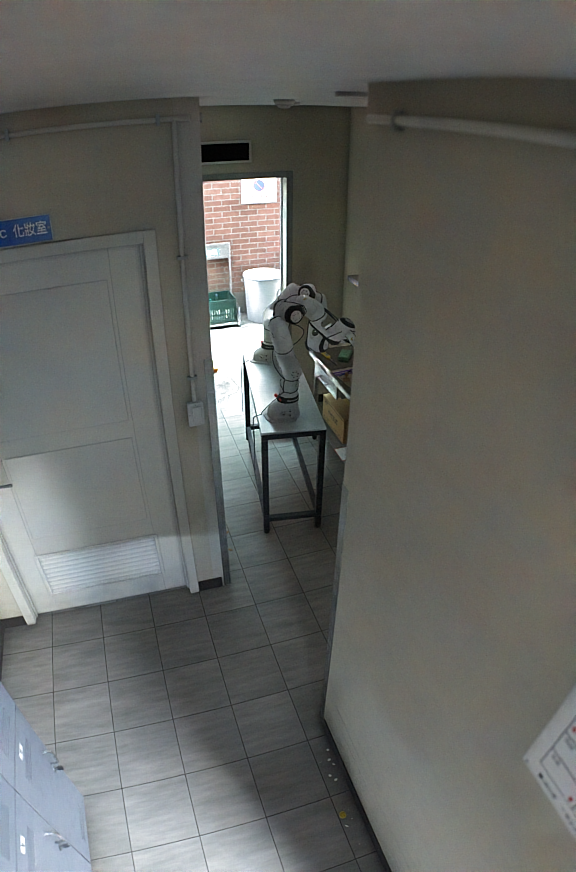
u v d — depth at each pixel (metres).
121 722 2.390
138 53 0.514
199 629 2.898
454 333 0.948
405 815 1.533
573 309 0.663
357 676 1.797
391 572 1.392
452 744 1.173
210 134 3.520
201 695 2.542
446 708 1.184
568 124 0.591
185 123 1.824
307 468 4.181
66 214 1.861
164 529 2.885
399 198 1.032
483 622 0.993
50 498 2.549
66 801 1.721
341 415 4.014
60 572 2.832
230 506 3.799
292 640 2.843
